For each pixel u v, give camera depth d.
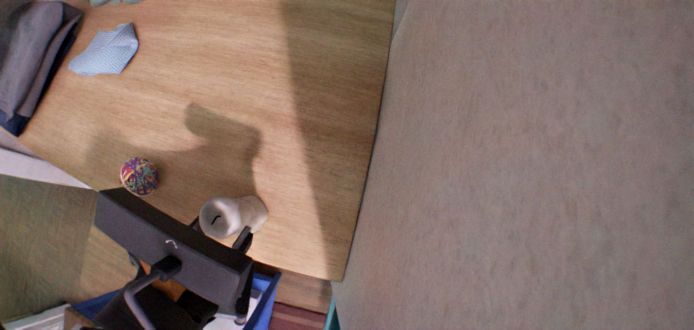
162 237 0.131
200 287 0.128
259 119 0.379
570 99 0.051
